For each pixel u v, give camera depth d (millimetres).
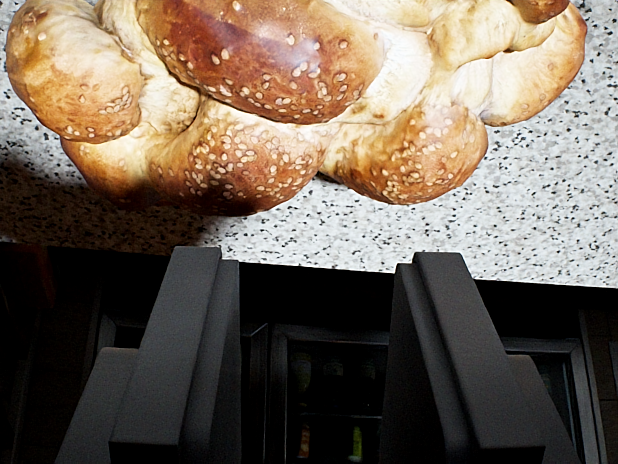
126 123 282
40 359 2019
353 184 315
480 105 282
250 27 237
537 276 468
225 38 239
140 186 324
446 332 73
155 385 63
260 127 275
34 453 1868
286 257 453
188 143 286
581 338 2269
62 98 267
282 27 238
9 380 1909
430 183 290
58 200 412
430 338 74
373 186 303
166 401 61
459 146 283
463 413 63
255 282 2218
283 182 290
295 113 254
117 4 265
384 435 98
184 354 68
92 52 262
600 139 369
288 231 433
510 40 258
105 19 270
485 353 69
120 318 2114
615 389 2178
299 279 2213
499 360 68
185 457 59
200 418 61
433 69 272
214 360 70
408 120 281
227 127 275
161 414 60
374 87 271
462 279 84
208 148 280
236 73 244
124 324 2105
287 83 244
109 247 446
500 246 443
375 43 253
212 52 242
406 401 81
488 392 63
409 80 270
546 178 394
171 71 260
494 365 67
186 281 82
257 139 275
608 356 2241
